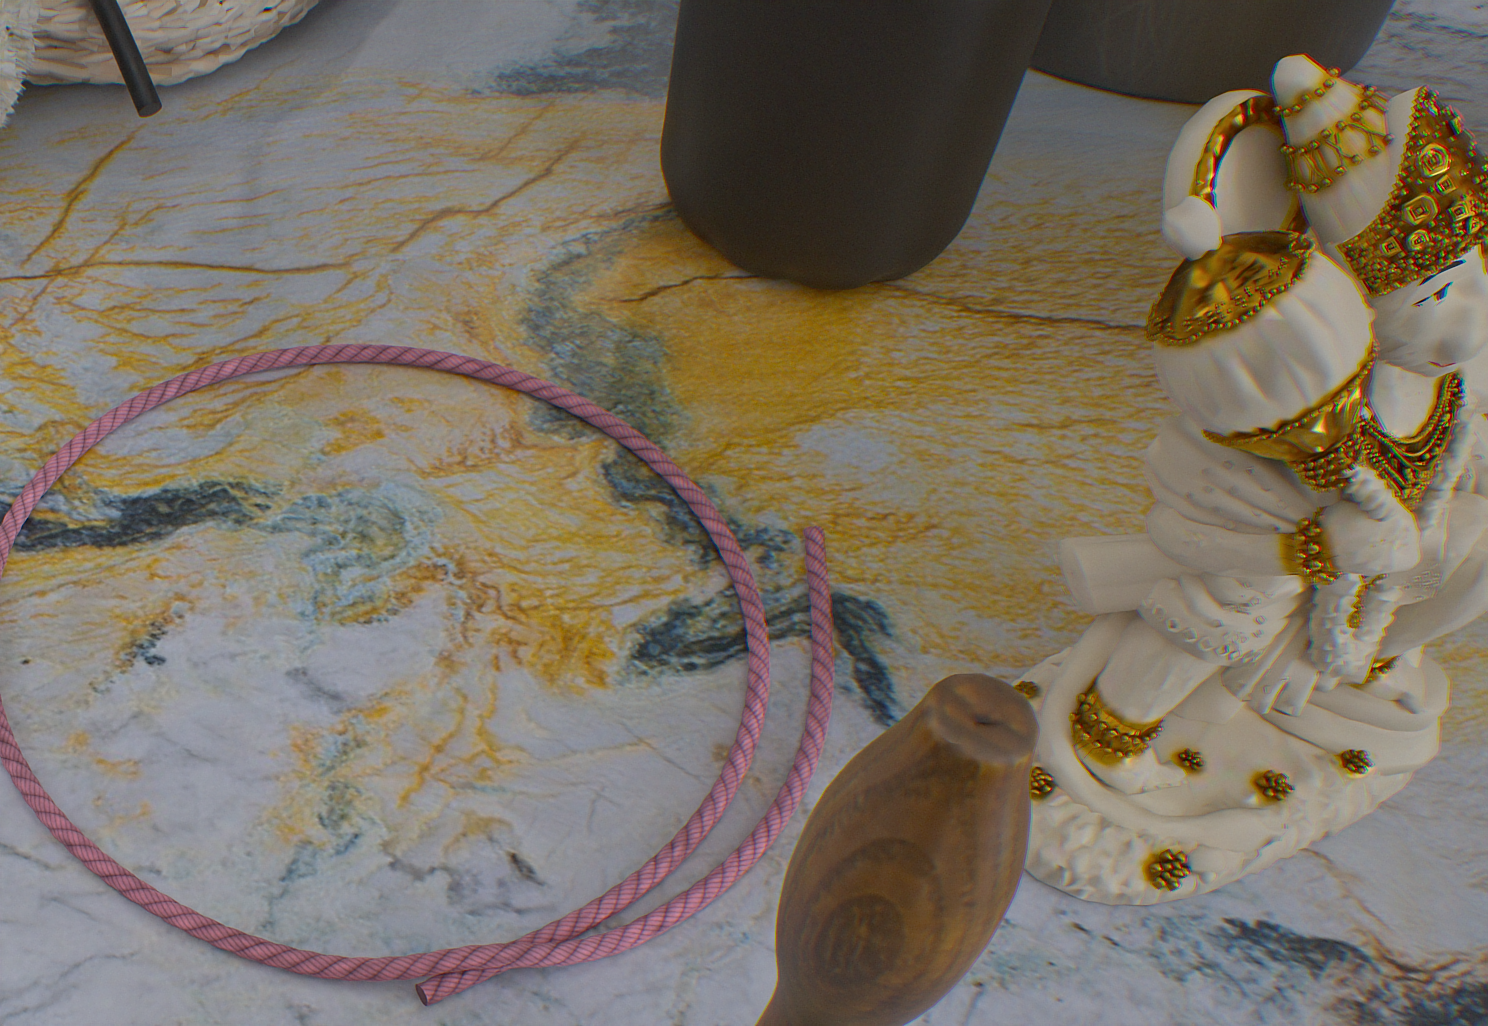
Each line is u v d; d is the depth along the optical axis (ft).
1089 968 1.196
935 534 1.431
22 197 1.719
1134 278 1.610
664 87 1.796
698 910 1.236
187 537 1.454
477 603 1.404
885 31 1.368
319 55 1.844
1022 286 1.606
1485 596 1.093
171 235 1.678
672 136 1.594
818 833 0.736
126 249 1.668
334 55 1.843
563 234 1.662
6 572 1.439
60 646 1.392
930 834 0.688
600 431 1.510
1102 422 1.501
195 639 1.392
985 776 0.666
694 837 1.254
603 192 1.698
